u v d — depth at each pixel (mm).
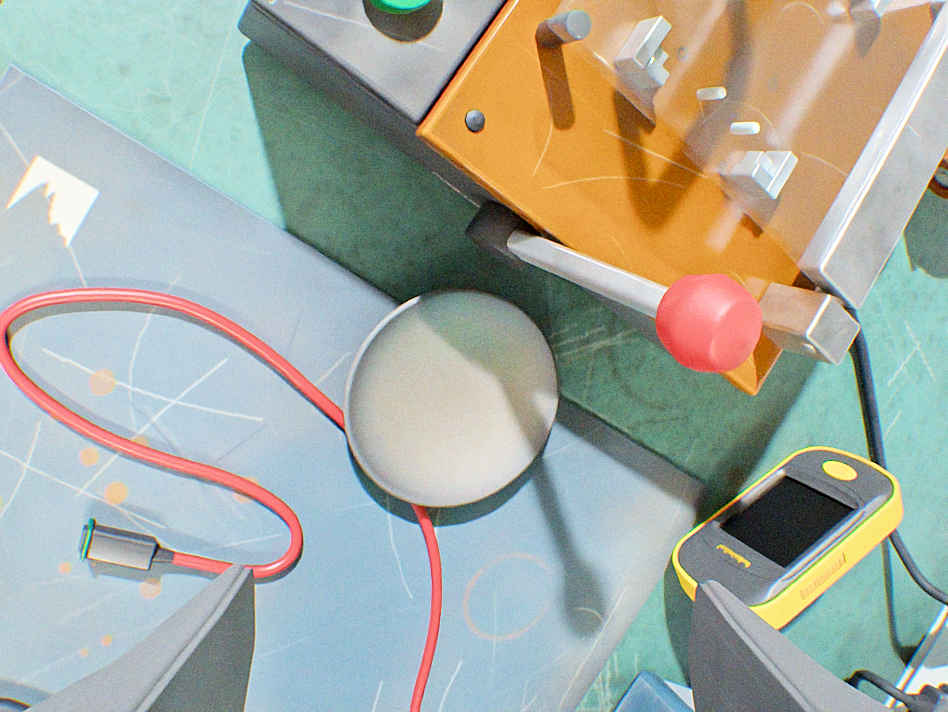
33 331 223
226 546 262
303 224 252
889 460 393
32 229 217
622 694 353
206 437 251
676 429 330
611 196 228
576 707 340
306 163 248
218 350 247
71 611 244
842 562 301
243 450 257
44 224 219
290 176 247
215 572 262
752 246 253
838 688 74
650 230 236
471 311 271
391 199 262
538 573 315
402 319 260
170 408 245
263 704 279
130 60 220
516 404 288
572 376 304
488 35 205
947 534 431
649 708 328
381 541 284
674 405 327
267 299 250
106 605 249
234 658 90
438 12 200
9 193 213
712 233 245
